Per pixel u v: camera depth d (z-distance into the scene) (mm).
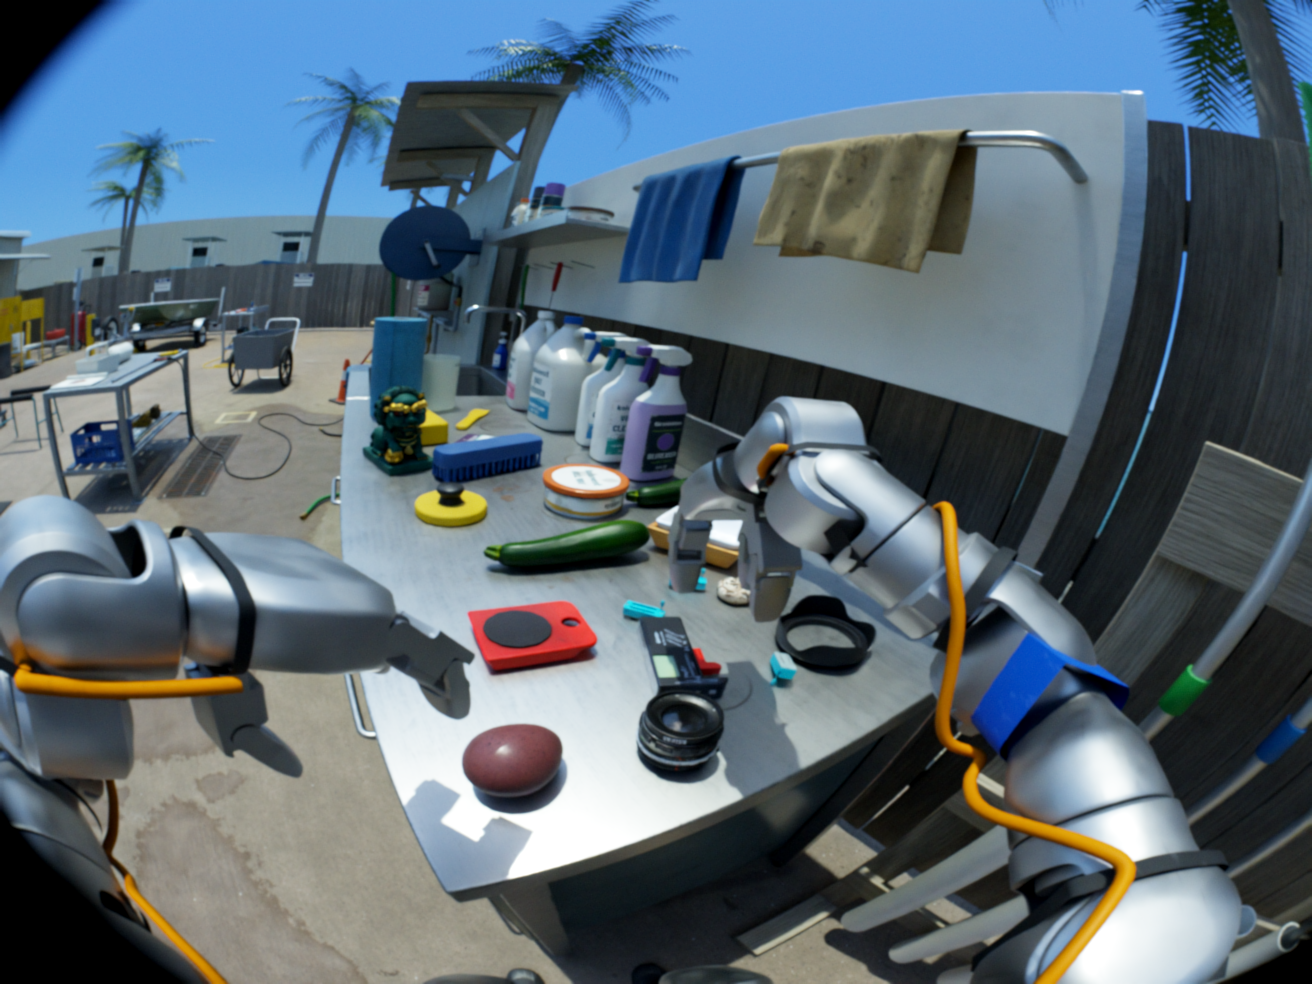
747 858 694
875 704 425
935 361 615
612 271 1257
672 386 892
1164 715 297
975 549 215
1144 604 381
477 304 2097
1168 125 383
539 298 1688
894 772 855
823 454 252
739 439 908
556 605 485
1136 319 524
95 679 50
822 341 756
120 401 1330
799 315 787
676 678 404
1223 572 305
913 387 644
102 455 1361
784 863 796
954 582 199
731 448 344
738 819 485
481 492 760
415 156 2307
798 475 245
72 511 63
